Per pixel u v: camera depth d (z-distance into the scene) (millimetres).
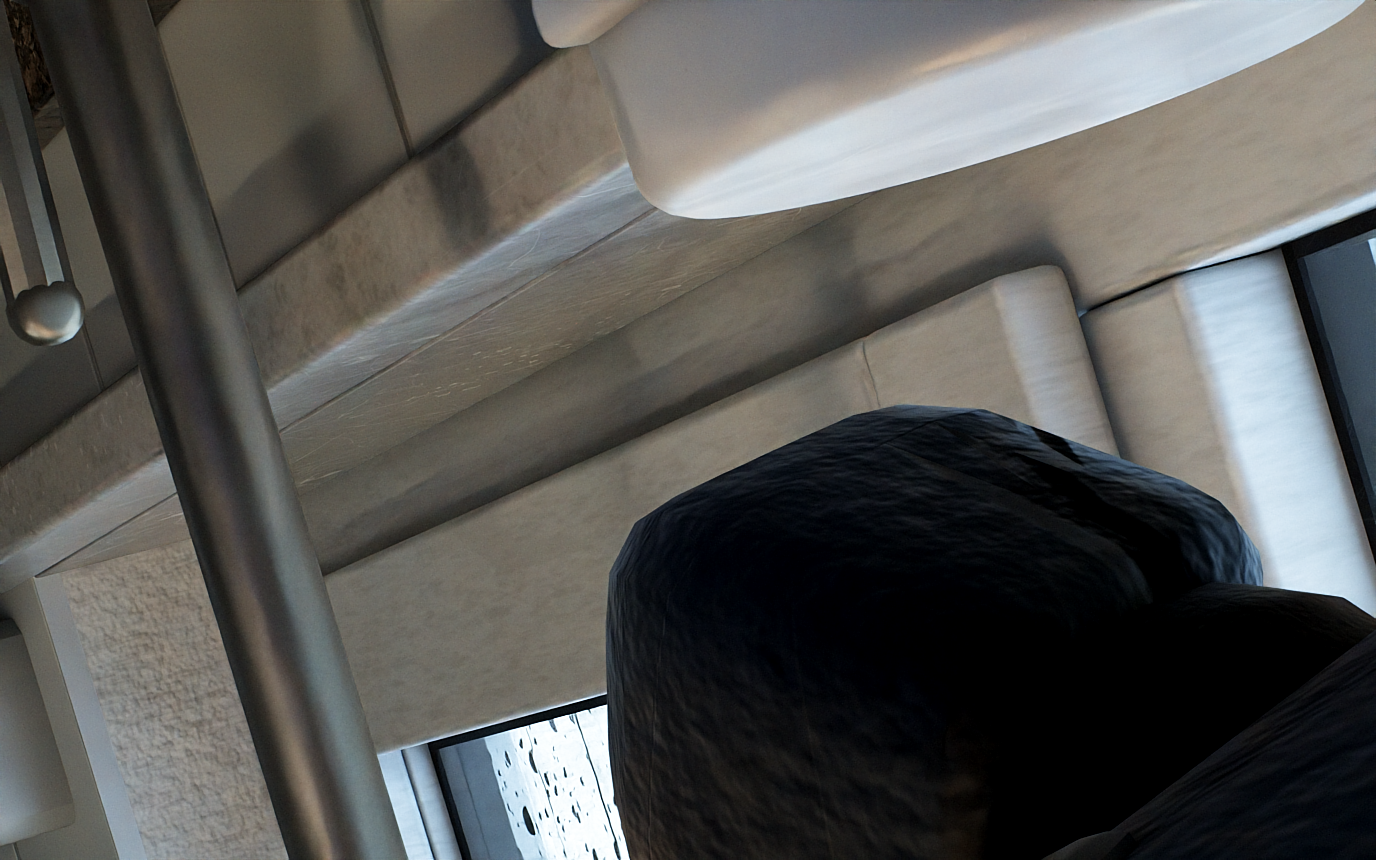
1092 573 84
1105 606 84
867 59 129
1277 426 681
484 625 993
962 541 85
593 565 912
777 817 87
